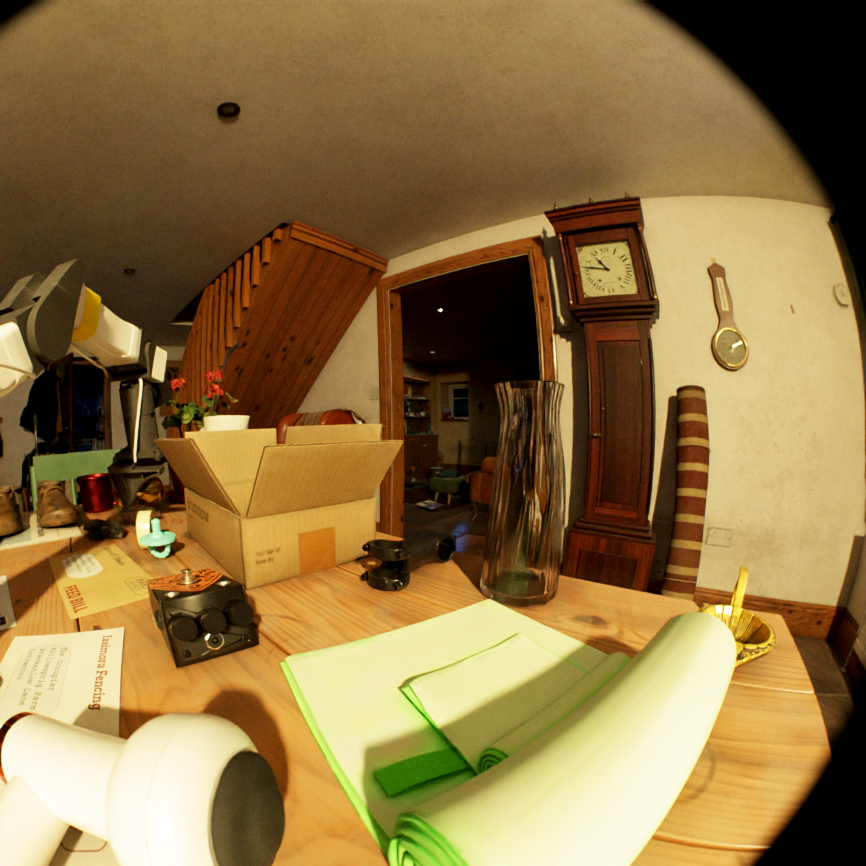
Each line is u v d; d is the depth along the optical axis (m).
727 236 0.748
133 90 0.611
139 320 3.357
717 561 1.066
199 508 0.464
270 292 2.184
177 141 0.979
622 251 1.109
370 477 0.407
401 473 2.727
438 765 0.129
